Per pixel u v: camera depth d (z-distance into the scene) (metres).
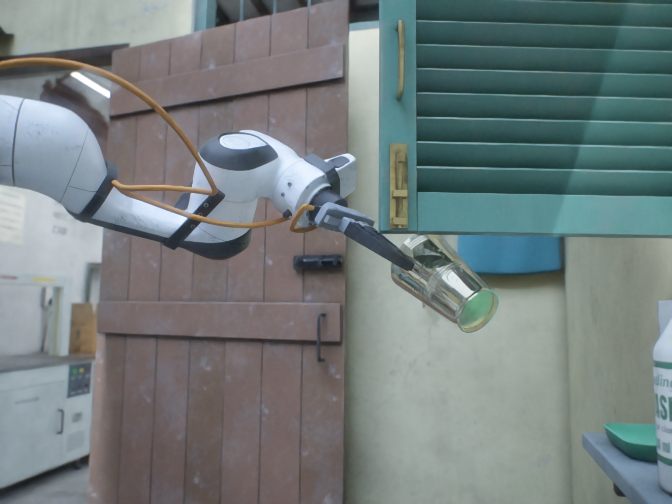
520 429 1.625
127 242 1.927
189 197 0.826
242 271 1.728
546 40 0.715
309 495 1.565
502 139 0.704
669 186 0.700
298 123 1.703
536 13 0.716
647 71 0.719
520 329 1.654
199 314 1.760
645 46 0.722
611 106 0.703
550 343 1.630
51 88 4.261
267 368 1.660
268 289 1.686
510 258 1.636
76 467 3.681
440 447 1.671
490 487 1.627
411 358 1.718
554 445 1.599
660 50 0.725
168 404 1.790
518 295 1.665
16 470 3.136
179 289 1.819
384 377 1.731
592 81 0.705
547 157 0.697
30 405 3.243
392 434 1.707
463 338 1.688
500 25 0.704
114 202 0.730
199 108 1.866
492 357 1.663
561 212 0.680
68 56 2.134
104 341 1.924
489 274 1.653
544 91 0.711
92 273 4.694
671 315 0.757
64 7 2.163
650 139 0.707
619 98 0.698
